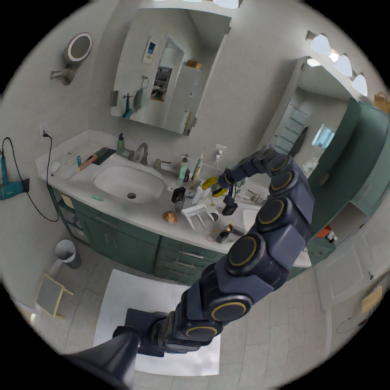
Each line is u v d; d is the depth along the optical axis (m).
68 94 0.602
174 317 0.171
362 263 0.905
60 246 0.897
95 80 0.735
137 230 0.718
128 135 0.982
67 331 0.476
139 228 0.703
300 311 1.167
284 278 0.132
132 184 1.031
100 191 0.694
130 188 1.009
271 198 0.185
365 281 0.704
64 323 0.523
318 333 0.841
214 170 1.037
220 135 0.903
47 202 0.731
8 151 0.298
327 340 0.658
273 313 1.148
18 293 0.255
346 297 0.871
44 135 0.541
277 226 0.138
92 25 0.352
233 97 0.752
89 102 0.839
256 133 0.856
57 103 0.550
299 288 1.445
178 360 0.297
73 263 0.902
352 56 0.284
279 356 0.684
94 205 0.624
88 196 0.643
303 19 0.287
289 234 0.133
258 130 0.843
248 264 0.127
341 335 0.493
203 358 0.320
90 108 0.869
